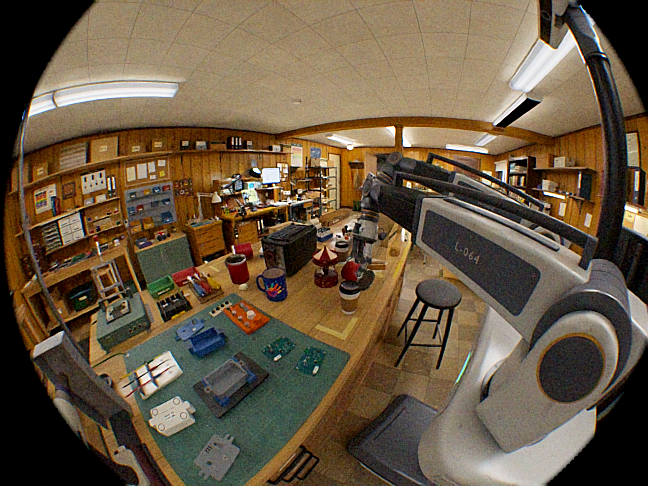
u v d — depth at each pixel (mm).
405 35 687
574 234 73
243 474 89
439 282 1130
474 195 207
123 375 159
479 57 661
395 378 1007
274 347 414
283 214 3835
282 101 1916
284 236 776
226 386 267
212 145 2392
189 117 1737
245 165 3269
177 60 614
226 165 2899
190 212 2442
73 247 688
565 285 67
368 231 517
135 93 632
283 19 565
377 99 1895
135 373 181
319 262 673
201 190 2561
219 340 383
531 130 1458
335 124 3033
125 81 461
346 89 1655
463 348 1137
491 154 4085
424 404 611
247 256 909
